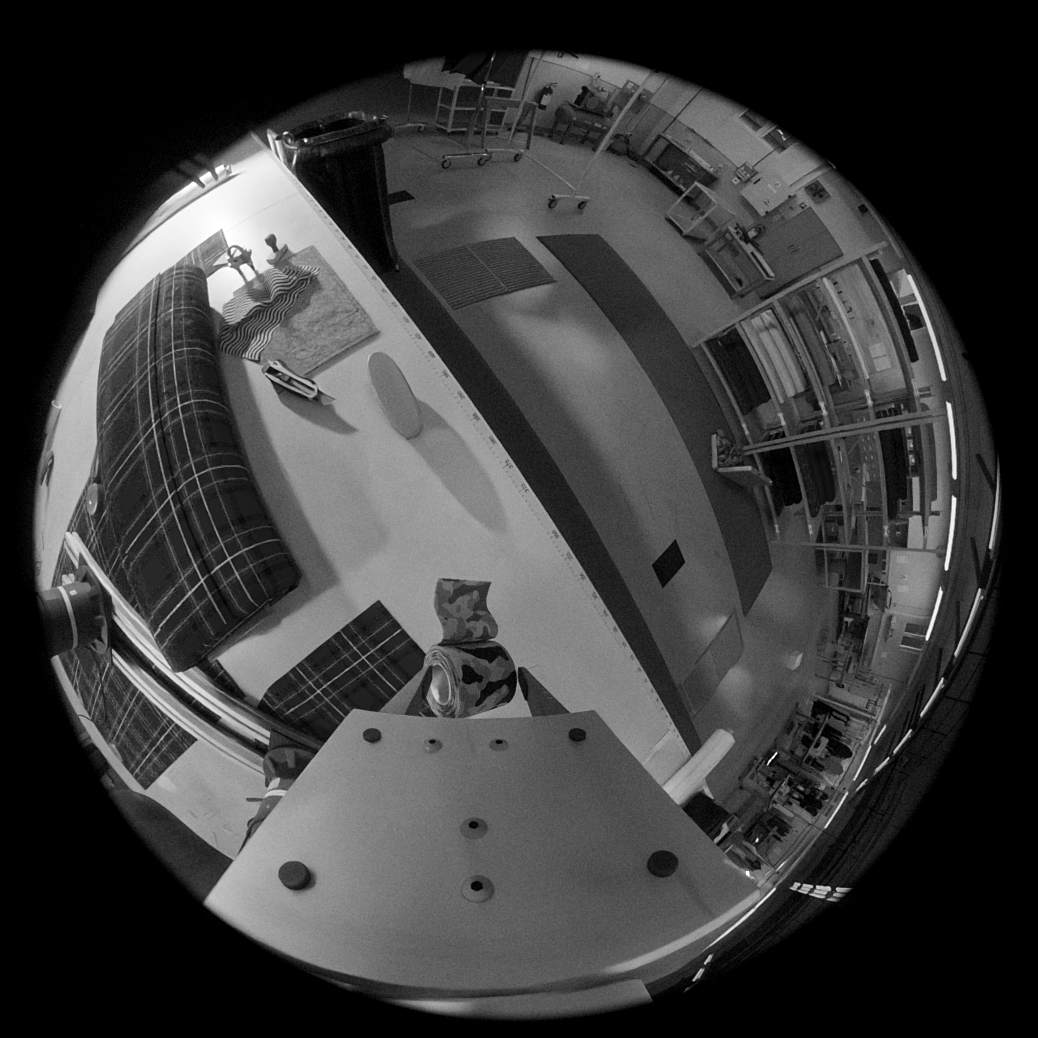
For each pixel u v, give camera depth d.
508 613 0.455
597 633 0.510
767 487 1.970
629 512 1.598
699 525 1.811
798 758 2.567
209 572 0.200
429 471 0.411
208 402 0.211
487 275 1.285
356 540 0.381
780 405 1.473
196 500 0.192
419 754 0.061
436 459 0.413
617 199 1.631
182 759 0.217
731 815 2.937
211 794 0.233
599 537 1.531
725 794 2.641
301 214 0.263
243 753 0.271
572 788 0.050
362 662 0.383
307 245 0.292
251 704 0.312
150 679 0.206
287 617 0.345
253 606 0.230
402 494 0.400
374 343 0.370
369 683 0.386
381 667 0.392
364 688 0.383
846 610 3.870
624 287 1.590
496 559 0.447
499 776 0.055
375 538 0.390
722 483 1.897
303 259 0.294
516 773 0.057
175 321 0.141
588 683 0.510
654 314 1.678
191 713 0.243
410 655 0.407
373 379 0.339
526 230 1.341
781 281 2.012
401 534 0.401
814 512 1.619
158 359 0.136
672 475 1.710
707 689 1.991
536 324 1.389
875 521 1.965
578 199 1.332
